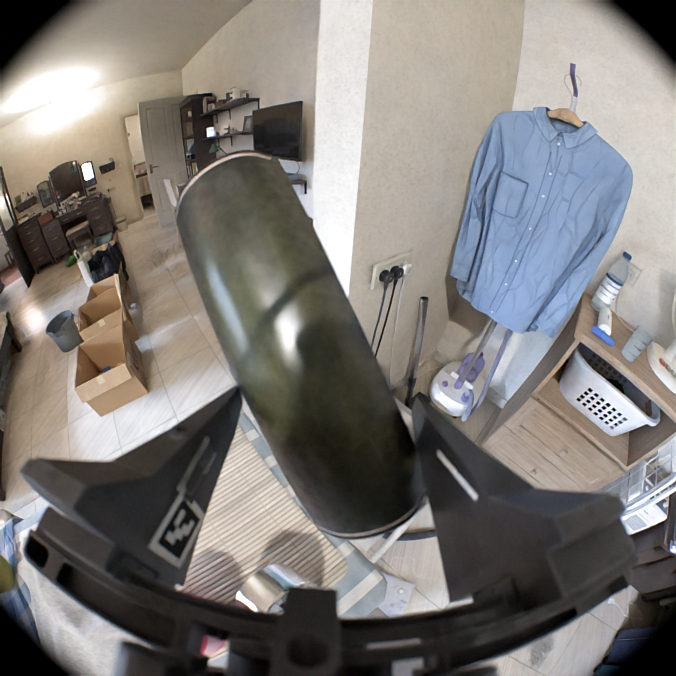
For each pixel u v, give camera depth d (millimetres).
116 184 3194
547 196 568
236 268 84
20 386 1155
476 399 1294
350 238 571
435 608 679
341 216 558
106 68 1383
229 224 84
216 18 1231
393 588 753
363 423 86
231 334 89
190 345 1681
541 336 1083
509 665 387
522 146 526
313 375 84
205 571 211
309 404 84
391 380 1358
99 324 1357
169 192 2305
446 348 1618
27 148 1490
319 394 84
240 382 95
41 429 989
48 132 1648
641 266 576
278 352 84
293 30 1088
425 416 93
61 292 2148
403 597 722
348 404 85
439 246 884
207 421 78
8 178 1466
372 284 712
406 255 744
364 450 85
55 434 1004
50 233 2444
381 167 489
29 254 2289
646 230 505
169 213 3481
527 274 713
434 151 564
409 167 543
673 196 349
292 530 266
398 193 574
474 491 60
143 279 2314
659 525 412
